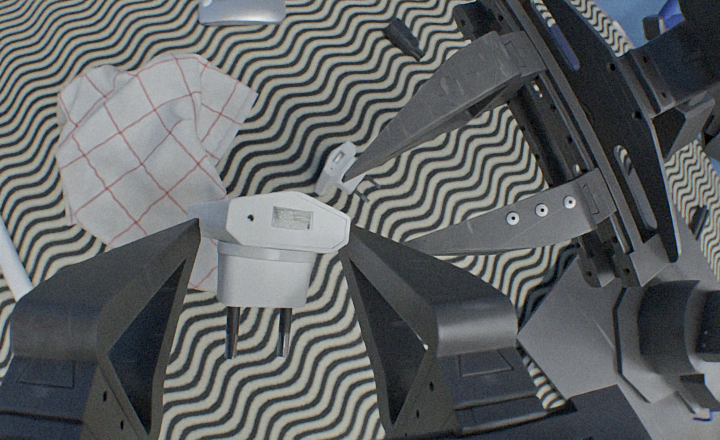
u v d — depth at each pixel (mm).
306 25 459
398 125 138
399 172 447
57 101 368
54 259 339
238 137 411
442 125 162
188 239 123
